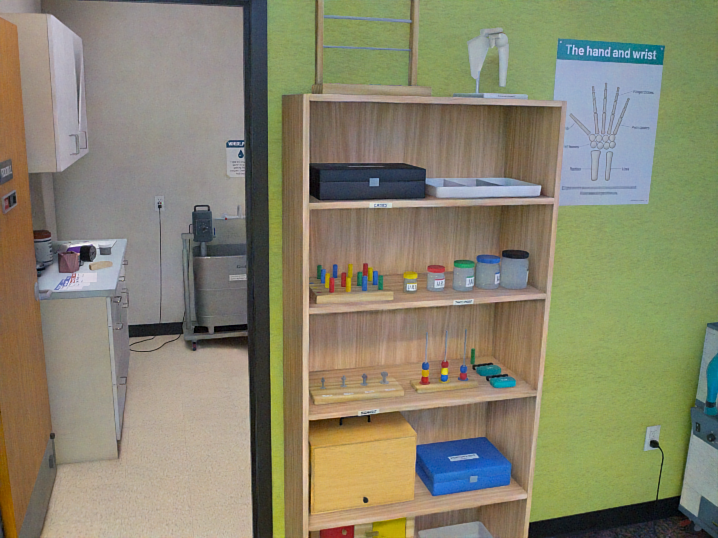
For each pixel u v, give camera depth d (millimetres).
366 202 1982
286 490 2464
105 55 4834
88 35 4774
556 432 2805
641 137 2591
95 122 4919
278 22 2143
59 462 3443
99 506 3095
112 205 5084
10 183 2642
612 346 2781
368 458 2244
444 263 2475
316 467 2200
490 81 2377
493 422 2622
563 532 2937
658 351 2853
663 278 2773
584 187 2573
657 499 2930
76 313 3298
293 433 2260
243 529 2958
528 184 2246
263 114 2185
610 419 2867
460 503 2322
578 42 2431
